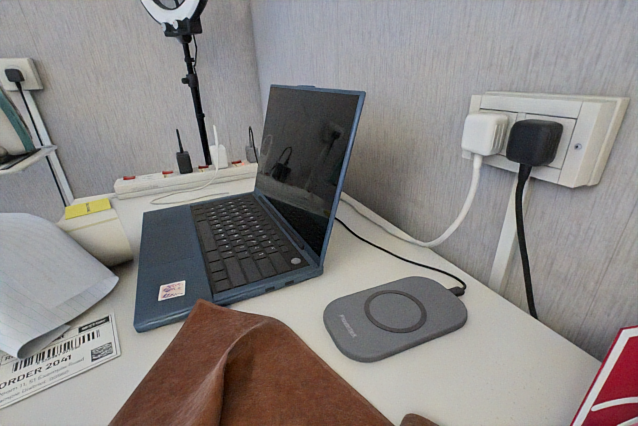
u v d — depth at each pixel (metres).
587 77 0.270
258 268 0.403
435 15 0.401
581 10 0.264
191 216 0.554
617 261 0.278
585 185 0.288
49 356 0.305
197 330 0.326
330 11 0.634
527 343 0.296
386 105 0.532
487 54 0.348
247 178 0.788
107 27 0.995
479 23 0.349
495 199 0.378
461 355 0.287
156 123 1.151
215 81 1.176
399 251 0.451
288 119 0.503
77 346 0.315
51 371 0.289
